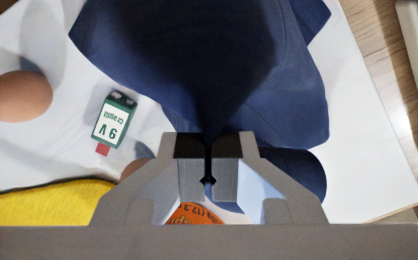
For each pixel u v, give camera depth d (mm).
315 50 242
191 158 86
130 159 290
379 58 262
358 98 254
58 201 307
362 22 252
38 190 306
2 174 308
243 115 233
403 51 258
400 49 258
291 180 76
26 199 309
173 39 128
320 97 238
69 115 278
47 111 279
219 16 127
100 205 68
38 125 284
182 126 165
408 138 286
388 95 273
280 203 69
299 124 258
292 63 165
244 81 110
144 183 75
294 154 130
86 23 226
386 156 272
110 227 55
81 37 231
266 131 244
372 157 273
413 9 219
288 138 261
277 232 53
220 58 112
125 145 286
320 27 232
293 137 262
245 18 129
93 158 294
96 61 217
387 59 262
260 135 237
